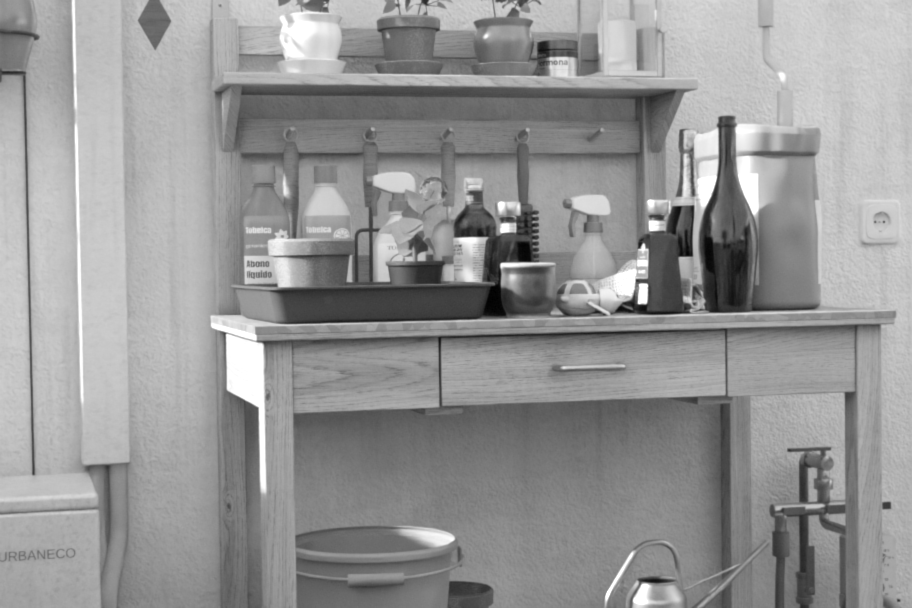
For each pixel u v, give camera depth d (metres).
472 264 2.760
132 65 2.923
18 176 2.879
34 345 2.894
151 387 2.947
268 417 2.451
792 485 3.267
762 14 3.104
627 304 2.710
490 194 3.094
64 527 2.587
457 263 2.775
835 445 3.288
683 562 3.213
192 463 2.969
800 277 2.736
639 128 3.117
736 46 3.210
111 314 2.867
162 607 2.963
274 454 2.455
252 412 2.994
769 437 3.251
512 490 3.122
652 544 3.034
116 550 2.853
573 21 3.125
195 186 2.957
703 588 3.225
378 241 2.863
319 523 3.031
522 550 3.130
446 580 2.652
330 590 2.579
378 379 2.496
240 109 2.973
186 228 2.955
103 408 2.868
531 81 2.894
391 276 2.618
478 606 2.903
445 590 2.652
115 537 2.886
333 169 2.836
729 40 3.206
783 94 3.035
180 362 2.959
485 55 2.921
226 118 2.849
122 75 2.863
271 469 2.454
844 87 3.270
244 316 2.831
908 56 3.303
